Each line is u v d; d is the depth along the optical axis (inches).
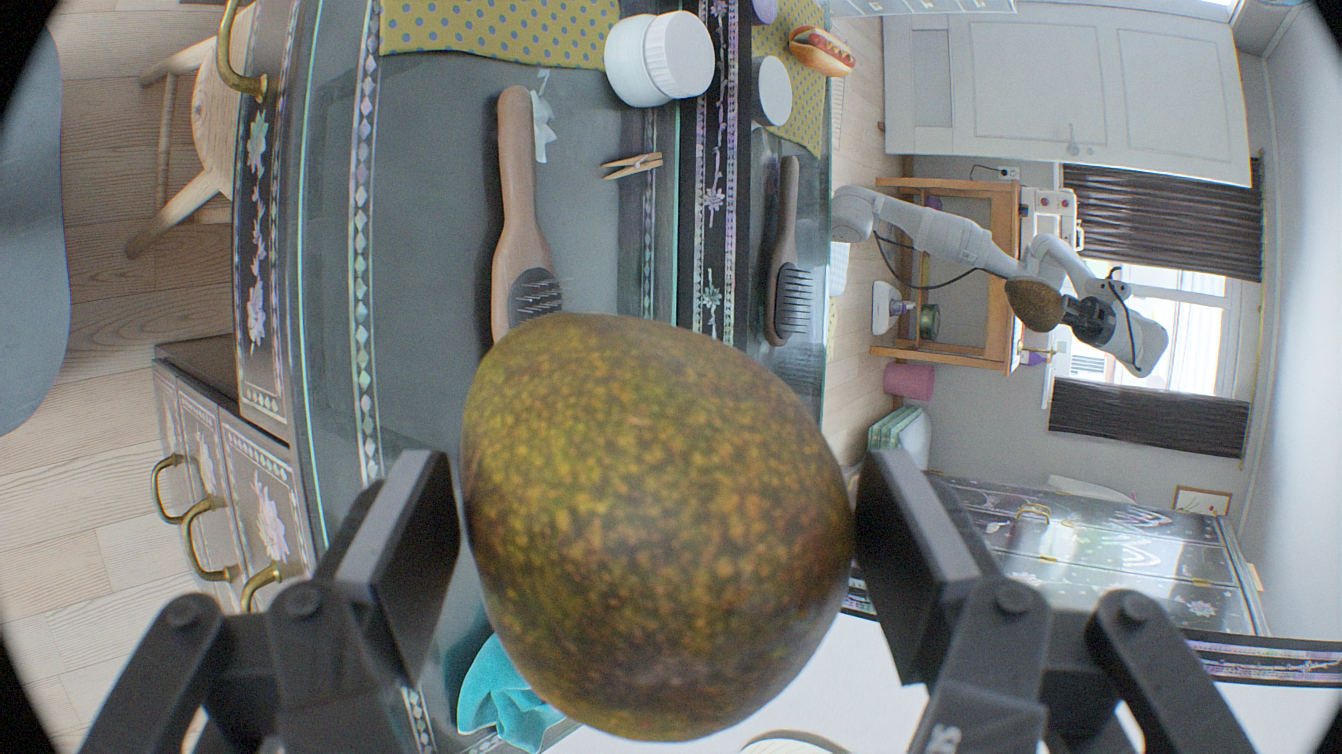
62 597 23.75
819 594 3.84
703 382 4.25
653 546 3.59
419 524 3.78
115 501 27.91
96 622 25.85
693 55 20.37
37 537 22.53
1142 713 2.22
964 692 2.24
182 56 21.98
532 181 17.94
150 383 29.96
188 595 2.65
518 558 3.84
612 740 35.39
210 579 21.79
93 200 24.71
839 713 26.65
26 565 21.53
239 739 2.62
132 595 28.57
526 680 4.21
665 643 3.61
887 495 4.04
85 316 25.49
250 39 14.99
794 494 3.93
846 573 4.19
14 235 14.51
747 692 3.79
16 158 13.73
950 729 2.07
